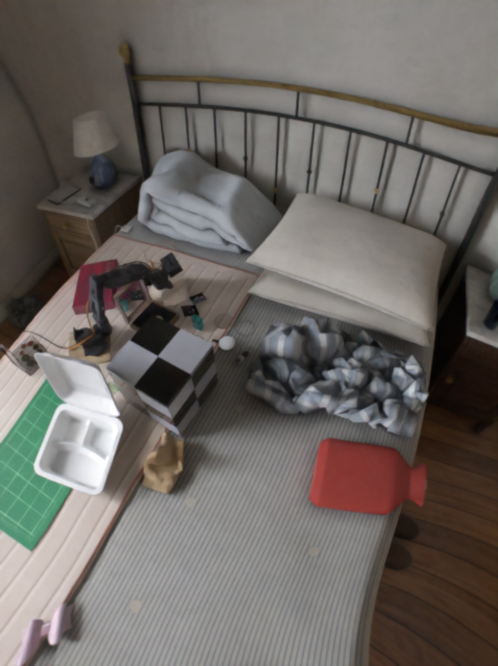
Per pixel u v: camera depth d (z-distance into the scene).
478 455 1.401
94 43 1.163
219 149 1.373
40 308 1.866
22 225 1.794
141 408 0.938
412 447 0.917
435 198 1.138
